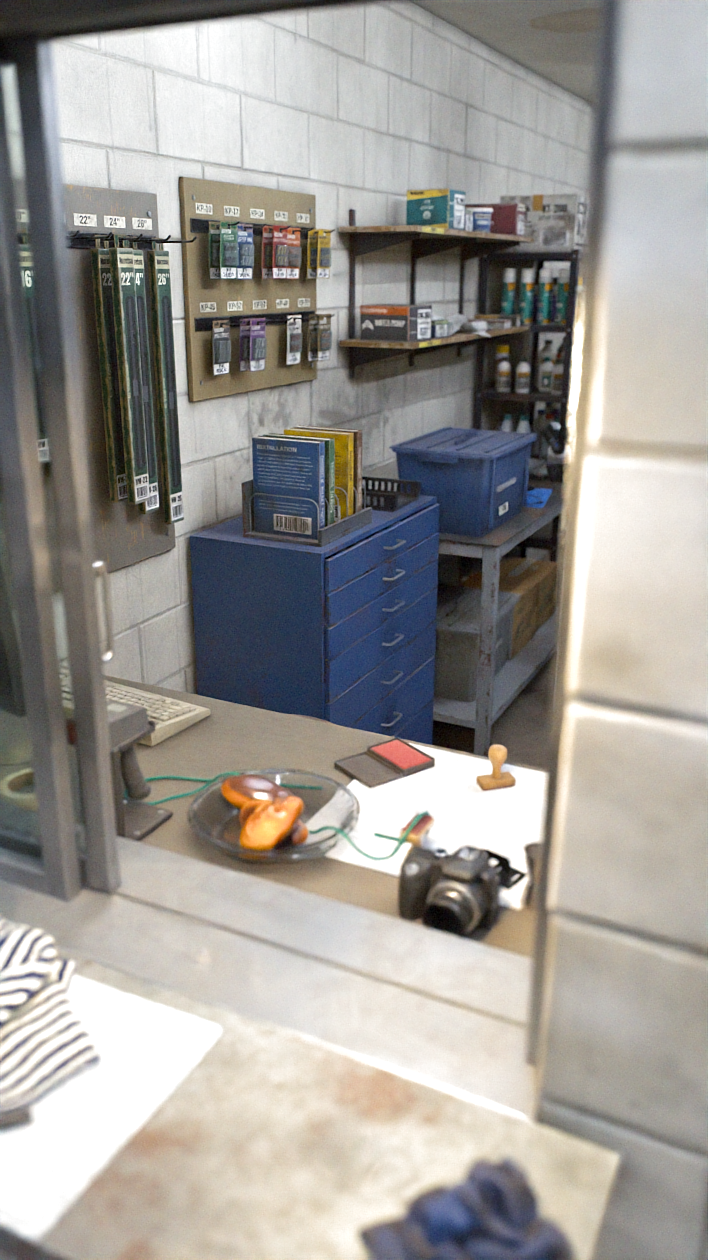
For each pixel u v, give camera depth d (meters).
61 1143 0.929
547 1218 0.819
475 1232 0.805
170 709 1.963
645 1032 0.883
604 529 0.773
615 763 0.823
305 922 1.253
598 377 0.742
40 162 1.025
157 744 1.886
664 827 0.820
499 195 4.910
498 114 4.737
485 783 1.712
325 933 1.233
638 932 0.860
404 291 4.095
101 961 1.181
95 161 2.423
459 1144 0.935
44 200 1.036
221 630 3.023
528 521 3.847
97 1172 0.903
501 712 3.888
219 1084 1.003
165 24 0.949
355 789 1.724
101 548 2.624
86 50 2.350
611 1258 0.973
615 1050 0.902
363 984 1.145
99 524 2.603
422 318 3.603
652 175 0.687
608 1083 0.916
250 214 3.005
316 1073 1.017
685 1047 0.870
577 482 0.835
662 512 0.749
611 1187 0.892
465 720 3.777
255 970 1.167
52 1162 0.909
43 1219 0.854
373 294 3.850
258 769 1.793
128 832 1.567
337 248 3.555
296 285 3.301
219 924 1.242
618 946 0.871
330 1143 0.936
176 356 2.819
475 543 3.540
